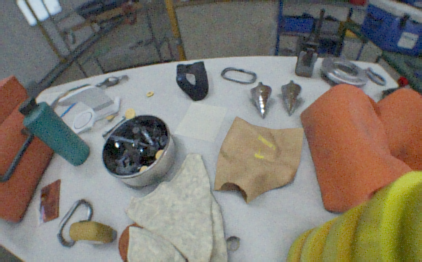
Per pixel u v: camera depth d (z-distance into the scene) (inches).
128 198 12.82
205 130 16.36
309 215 10.63
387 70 79.50
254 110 17.35
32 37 93.30
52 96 26.00
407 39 28.73
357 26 43.81
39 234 10.65
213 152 14.81
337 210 9.66
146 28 161.34
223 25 66.41
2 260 33.23
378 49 31.88
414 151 9.71
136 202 11.43
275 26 72.82
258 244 9.98
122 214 11.98
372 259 2.93
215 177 13.20
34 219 11.56
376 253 2.87
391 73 77.41
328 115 11.79
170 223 9.85
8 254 35.03
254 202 11.81
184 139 16.01
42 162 14.82
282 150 14.09
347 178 9.23
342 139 10.23
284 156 13.73
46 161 15.39
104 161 12.36
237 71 22.06
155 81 22.84
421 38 27.12
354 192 8.51
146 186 13.39
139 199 11.68
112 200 12.77
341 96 11.90
